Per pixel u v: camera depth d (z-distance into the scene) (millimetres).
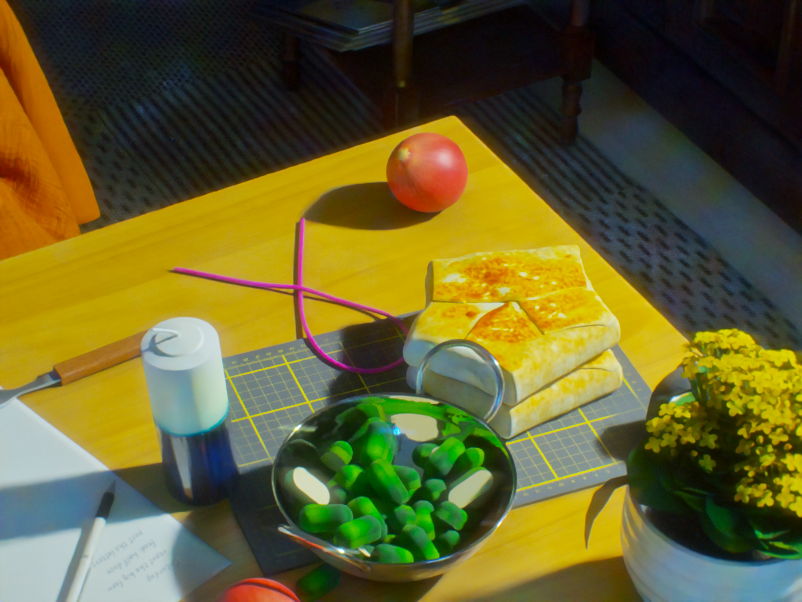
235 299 1834
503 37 3237
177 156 3253
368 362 1771
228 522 1631
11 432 1701
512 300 1725
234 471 1642
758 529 1420
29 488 1653
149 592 1574
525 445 1699
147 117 3330
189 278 1854
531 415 1697
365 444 1622
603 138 3325
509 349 1681
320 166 1984
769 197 3186
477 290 1738
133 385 1747
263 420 1714
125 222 1913
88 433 1703
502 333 1696
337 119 3337
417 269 1871
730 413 1410
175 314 1817
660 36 3369
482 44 3221
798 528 1438
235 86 3400
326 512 1556
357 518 1574
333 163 1988
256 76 3423
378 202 1944
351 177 1972
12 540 1610
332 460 1621
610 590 1587
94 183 3196
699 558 1451
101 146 3268
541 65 3181
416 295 1844
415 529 1562
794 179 3131
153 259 1873
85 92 3379
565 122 3267
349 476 1593
